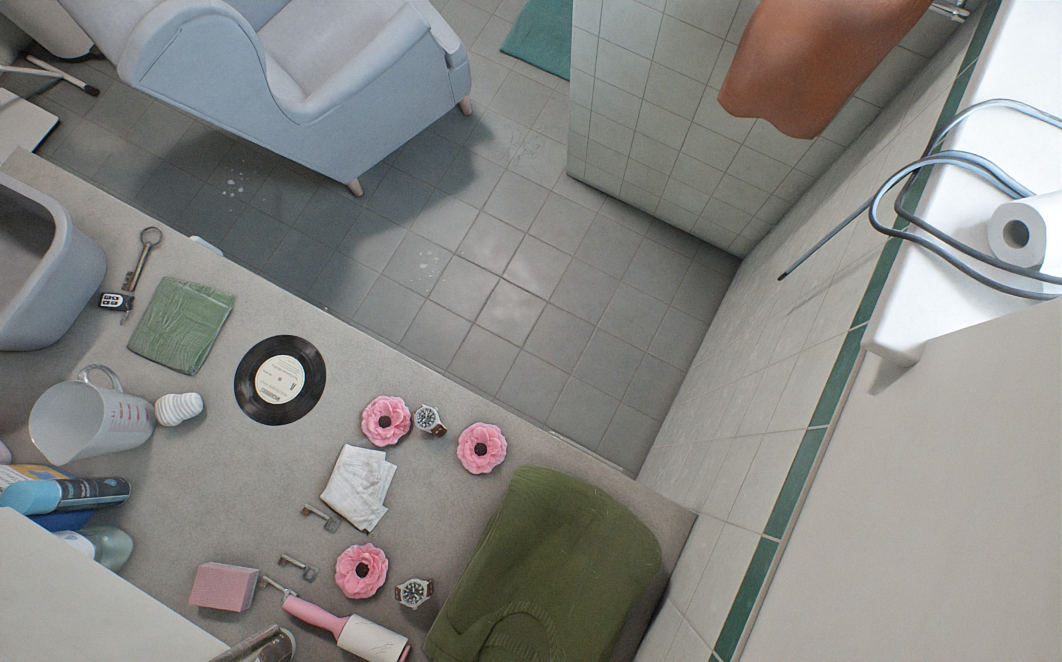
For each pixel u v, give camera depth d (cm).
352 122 169.2
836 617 47.8
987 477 39.4
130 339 105.1
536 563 92.4
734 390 117.9
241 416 102.2
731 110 120.8
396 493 98.9
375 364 104.4
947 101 82.2
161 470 100.0
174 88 120.2
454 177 212.6
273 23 178.3
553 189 211.3
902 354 55.9
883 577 44.6
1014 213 54.8
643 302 200.6
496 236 206.9
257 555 96.6
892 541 45.8
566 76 221.7
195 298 106.4
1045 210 52.3
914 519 44.5
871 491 52.3
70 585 42.8
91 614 41.0
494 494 98.8
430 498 98.7
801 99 109.1
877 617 43.0
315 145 166.0
